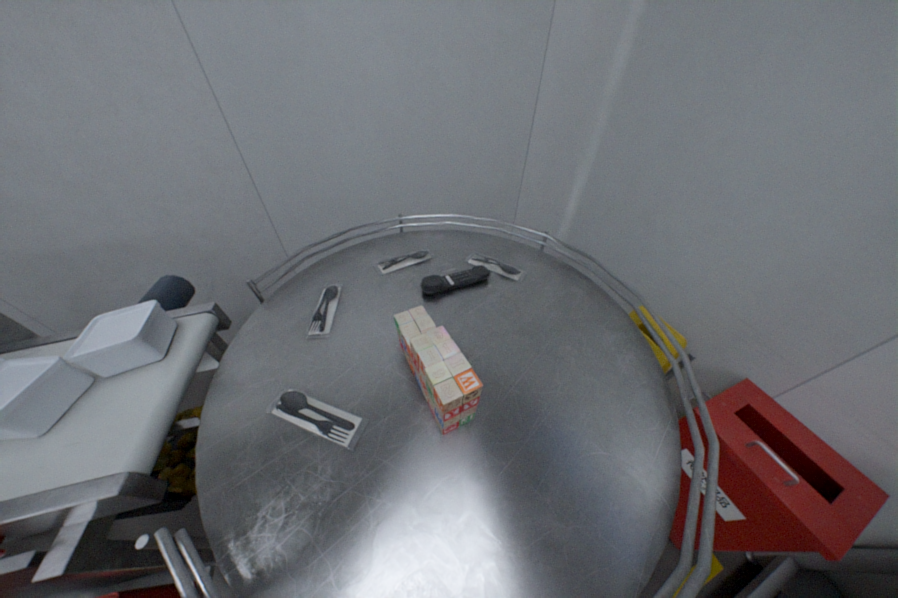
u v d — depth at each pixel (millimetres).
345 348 513
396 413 415
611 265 1222
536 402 430
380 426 398
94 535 293
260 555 271
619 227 1129
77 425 323
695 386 388
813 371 595
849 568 521
